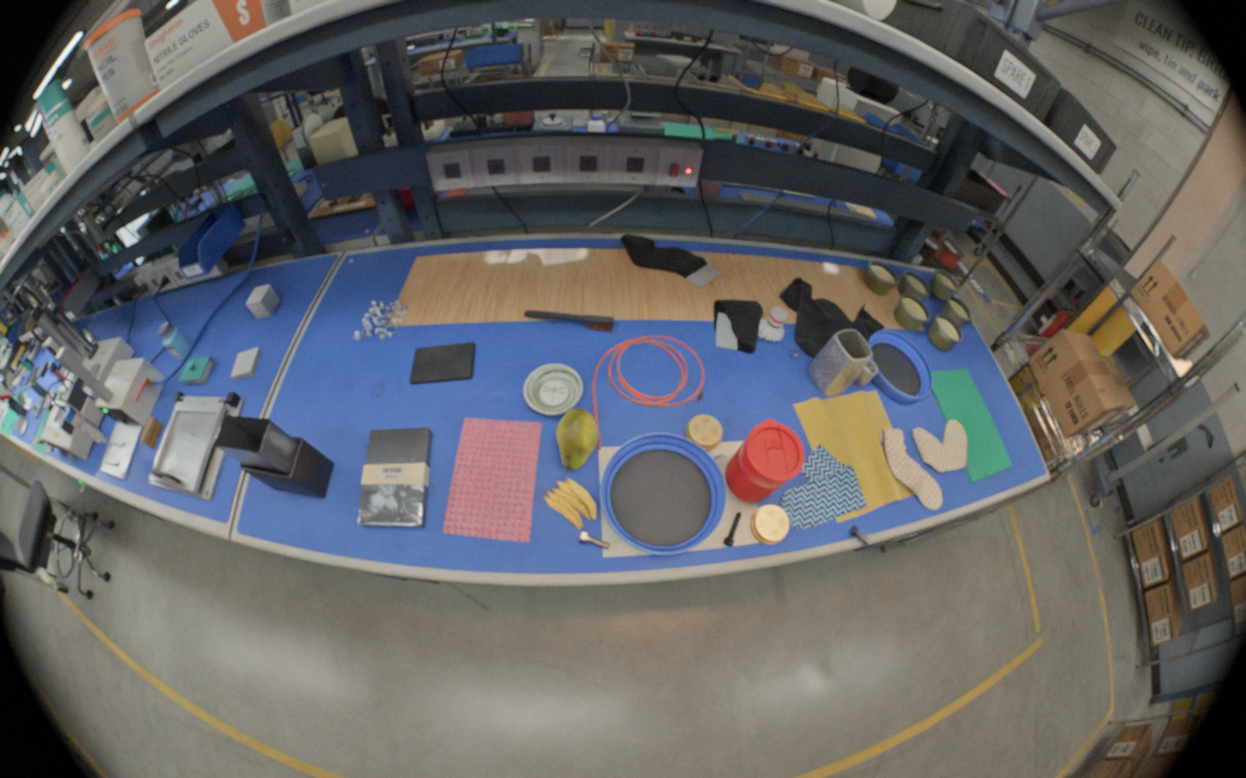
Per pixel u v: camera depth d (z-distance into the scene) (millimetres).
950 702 918
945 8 238
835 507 547
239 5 145
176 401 501
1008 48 224
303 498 481
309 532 453
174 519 393
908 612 1190
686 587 1273
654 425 618
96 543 728
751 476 481
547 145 640
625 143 656
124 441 425
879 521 538
